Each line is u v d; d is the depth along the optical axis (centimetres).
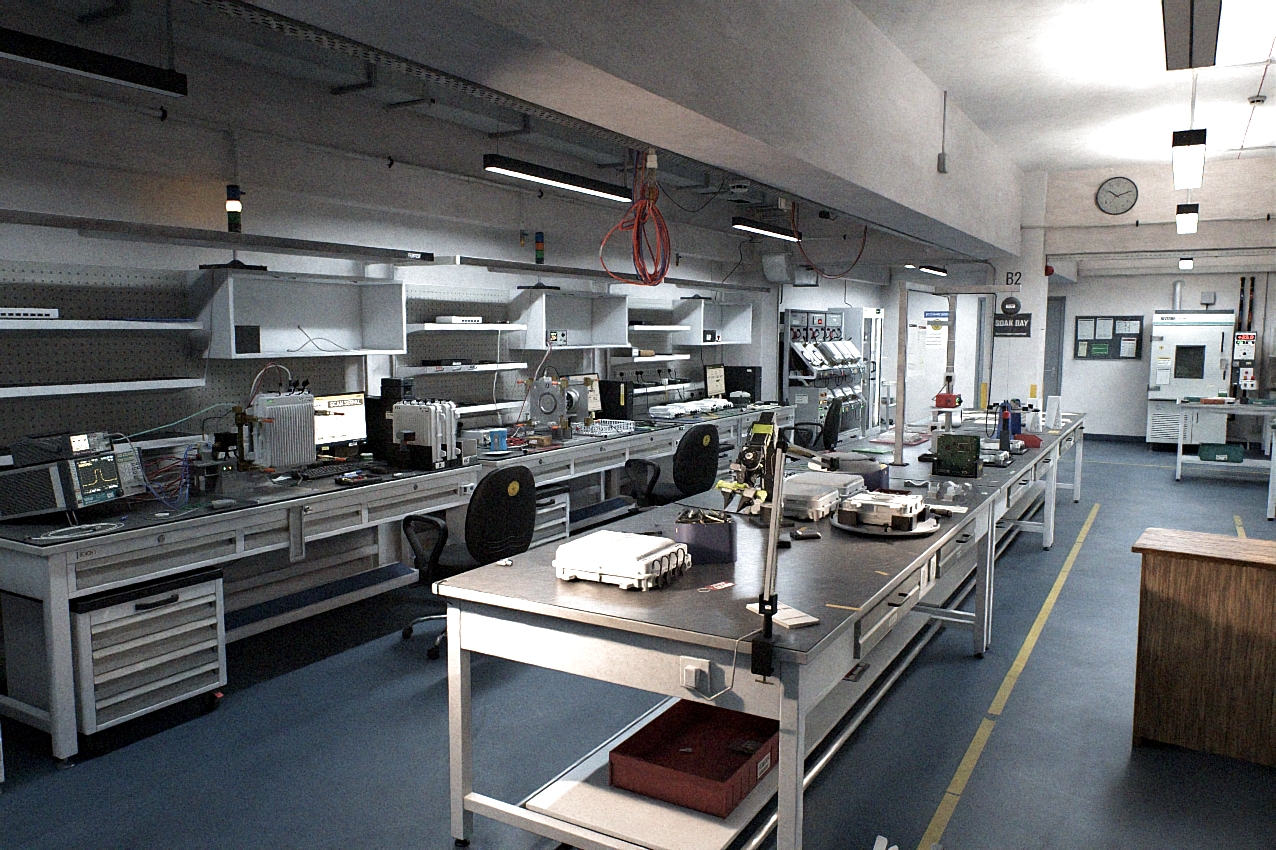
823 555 320.0
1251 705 341.5
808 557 317.1
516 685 425.1
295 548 425.6
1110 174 864.3
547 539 584.5
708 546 307.3
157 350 448.1
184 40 421.1
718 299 995.8
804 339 1120.5
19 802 318.9
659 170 764.4
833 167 419.8
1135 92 588.6
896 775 340.8
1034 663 455.9
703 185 837.8
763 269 1028.6
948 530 360.7
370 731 376.0
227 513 393.0
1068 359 1390.2
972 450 489.7
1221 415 1211.1
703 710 339.8
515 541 467.0
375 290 552.6
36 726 349.3
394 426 518.0
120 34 415.3
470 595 276.4
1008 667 450.3
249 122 474.3
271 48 439.2
